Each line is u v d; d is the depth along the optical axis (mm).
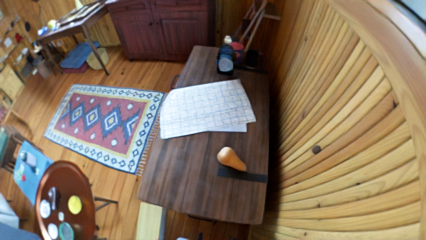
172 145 665
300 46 624
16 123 1249
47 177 649
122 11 1120
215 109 750
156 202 543
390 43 136
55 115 1322
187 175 602
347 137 286
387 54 149
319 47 450
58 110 1358
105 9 1217
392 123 156
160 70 1619
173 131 694
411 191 85
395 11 87
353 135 265
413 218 61
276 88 988
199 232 883
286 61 823
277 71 1006
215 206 543
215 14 1439
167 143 670
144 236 743
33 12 1145
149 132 1244
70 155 1104
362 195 195
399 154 130
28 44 1512
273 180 763
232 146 666
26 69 1656
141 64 1683
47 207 534
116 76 1596
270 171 837
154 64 1674
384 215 123
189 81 852
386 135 172
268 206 720
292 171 558
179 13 1124
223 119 727
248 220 514
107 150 1150
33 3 1005
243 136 690
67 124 1263
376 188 165
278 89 939
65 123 1270
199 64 924
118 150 1154
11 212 456
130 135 1226
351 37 273
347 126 292
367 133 222
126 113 1335
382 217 126
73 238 477
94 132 1230
